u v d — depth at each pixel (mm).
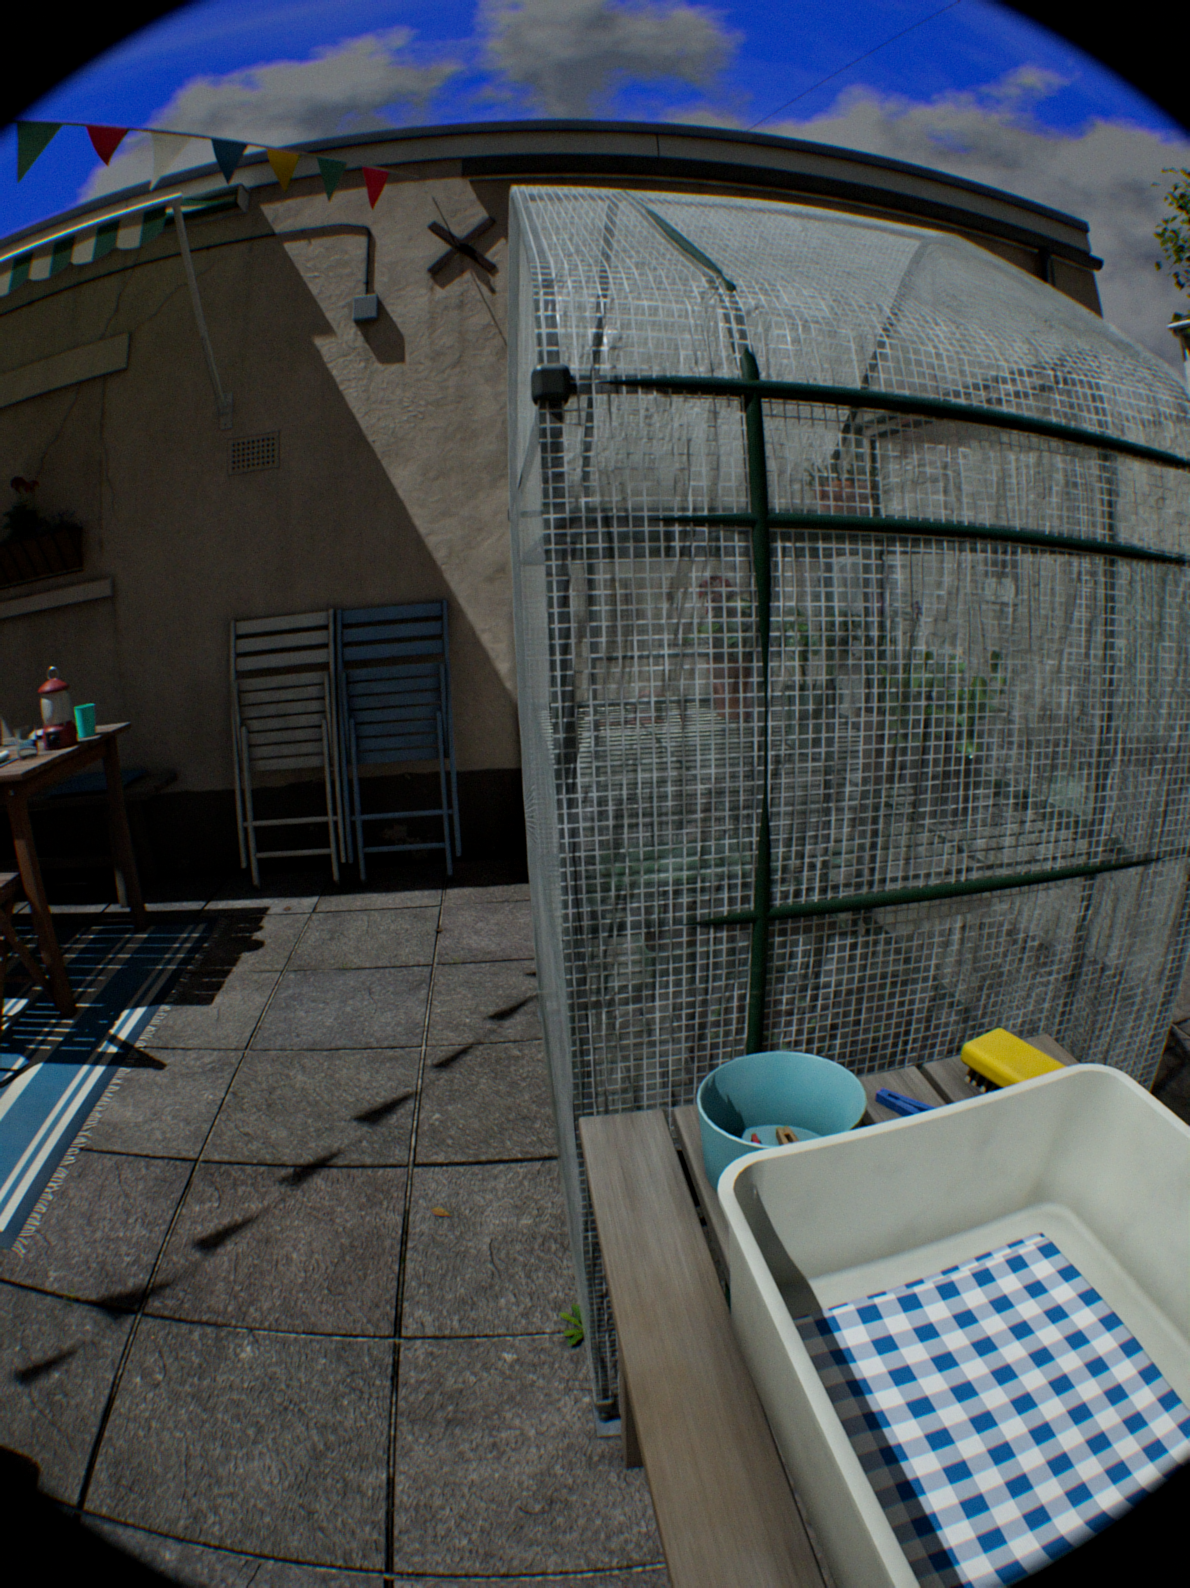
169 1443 742
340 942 2561
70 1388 782
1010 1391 335
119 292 2516
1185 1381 287
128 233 1837
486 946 2522
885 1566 170
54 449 2663
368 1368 976
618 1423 882
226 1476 710
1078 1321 373
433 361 2818
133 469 2753
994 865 727
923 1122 461
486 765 3243
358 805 3011
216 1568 535
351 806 3218
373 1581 578
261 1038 1963
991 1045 670
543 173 2634
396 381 2821
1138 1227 404
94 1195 1278
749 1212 449
